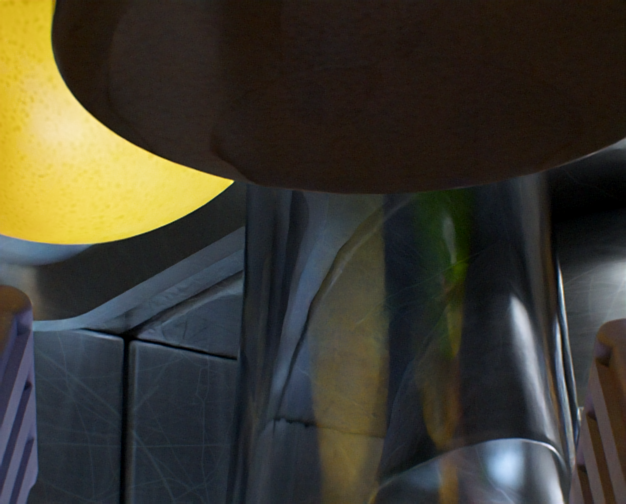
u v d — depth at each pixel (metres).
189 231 0.513
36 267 0.562
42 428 0.607
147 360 0.640
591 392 0.118
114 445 0.622
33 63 0.290
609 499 0.112
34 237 0.321
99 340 0.631
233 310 0.616
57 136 0.295
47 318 0.568
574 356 0.476
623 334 0.116
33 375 0.119
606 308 0.481
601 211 0.532
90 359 0.626
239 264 0.574
